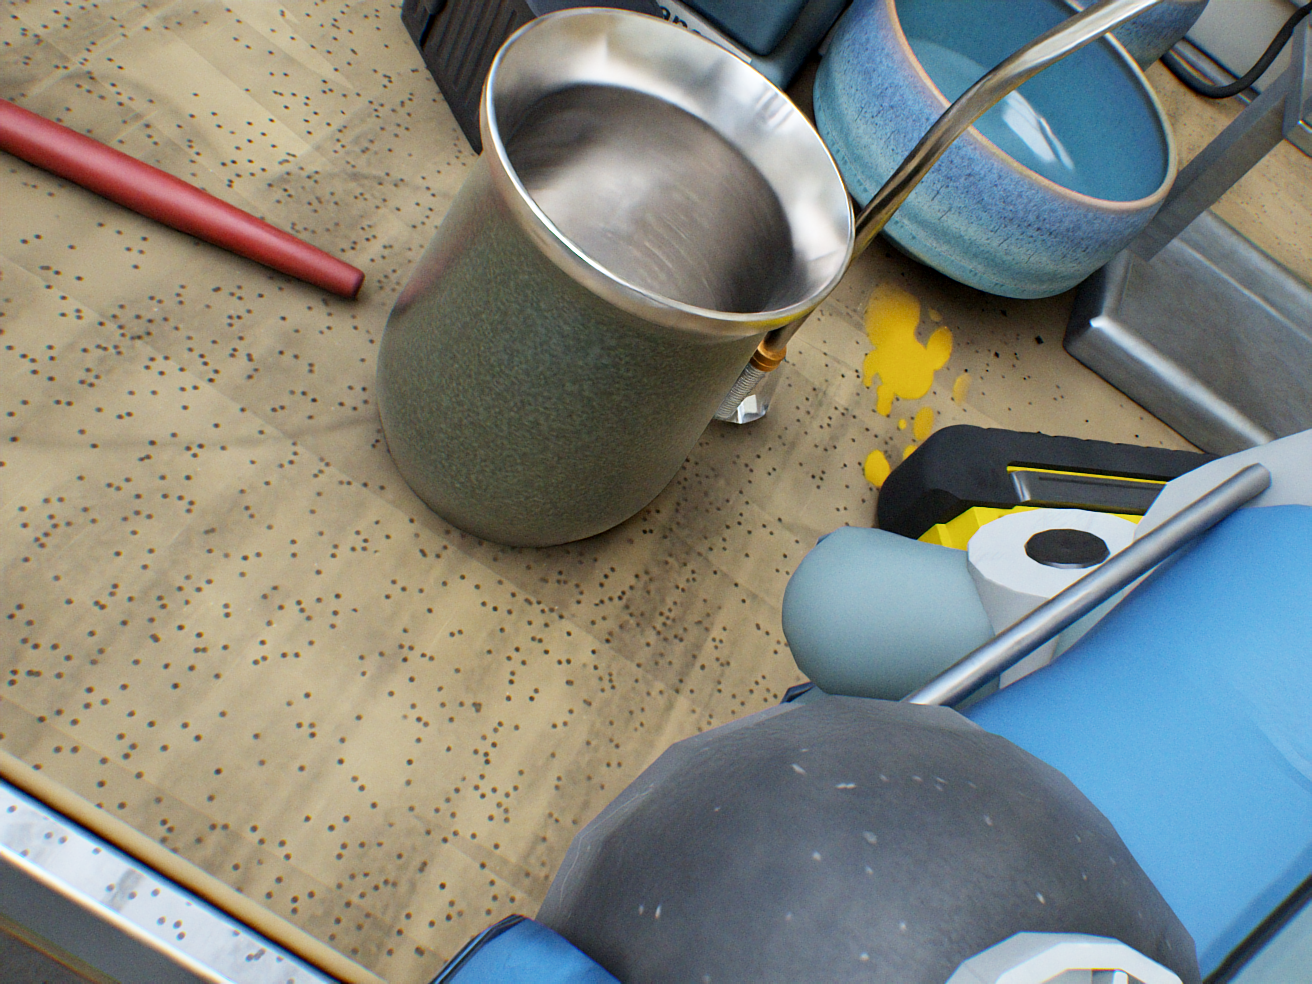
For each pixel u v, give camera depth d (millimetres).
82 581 254
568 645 298
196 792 243
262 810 247
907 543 161
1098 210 385
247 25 355
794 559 345
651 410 257
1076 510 165
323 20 371
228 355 297
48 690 240
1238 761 71
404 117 365
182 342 293
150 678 250
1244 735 73
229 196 321
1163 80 623
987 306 451
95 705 243
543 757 280
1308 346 539
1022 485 359
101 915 226
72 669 244
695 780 65
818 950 54
